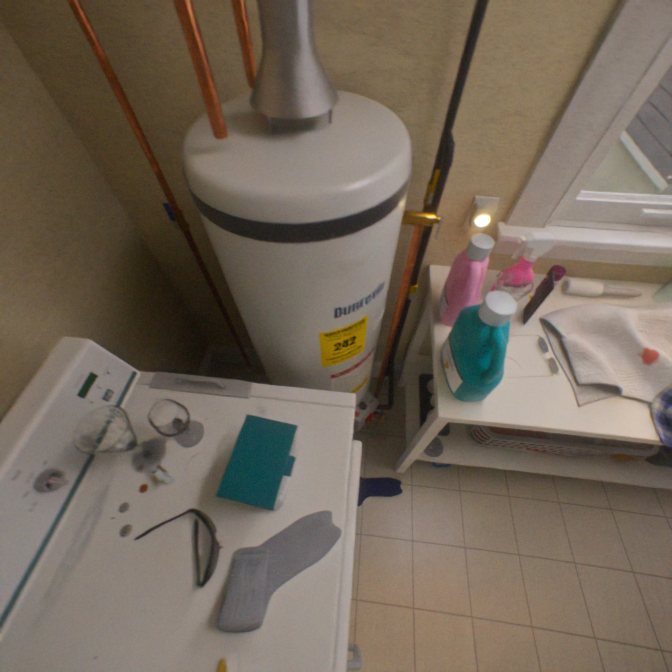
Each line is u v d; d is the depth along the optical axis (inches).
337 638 27.41
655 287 43.43
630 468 53.02
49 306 34.02
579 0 23.45
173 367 58.51
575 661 49.20
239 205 19.54
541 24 24.55
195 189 21.05
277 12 16.99
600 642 50.39
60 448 26.97
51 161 32.91
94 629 23.56
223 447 30.59
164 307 54.07
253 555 25.38
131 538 26.52
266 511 27.67
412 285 41.47
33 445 25.19
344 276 24.69
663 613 52.45
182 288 55.99
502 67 26.75
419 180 35.49
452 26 25.04
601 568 55.32
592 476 52.24
